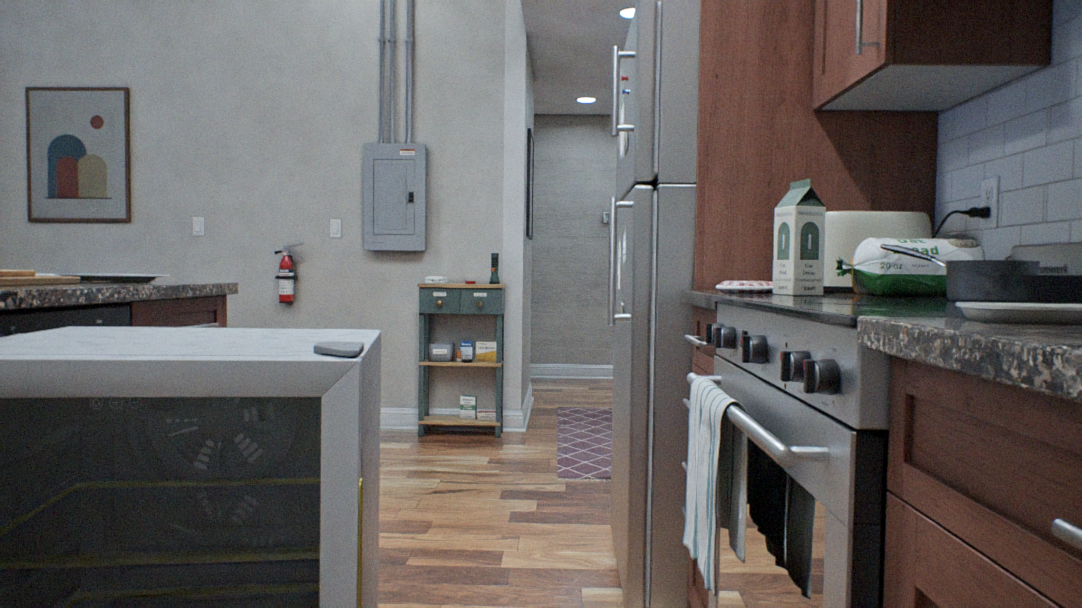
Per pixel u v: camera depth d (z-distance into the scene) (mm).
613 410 2755
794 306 1026
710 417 1229
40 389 815
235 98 4679
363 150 4670
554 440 4469
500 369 4495
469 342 4593
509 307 4685
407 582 2407
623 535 2225
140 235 4730
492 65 4628
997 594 599
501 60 4625
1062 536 453
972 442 654
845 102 1892
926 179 1995
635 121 2047
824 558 889
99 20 4683
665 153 2041
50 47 4698
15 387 811
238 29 4661
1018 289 1289
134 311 1701
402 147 4568
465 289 4464
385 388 4726
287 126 4677
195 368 837
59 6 4686
